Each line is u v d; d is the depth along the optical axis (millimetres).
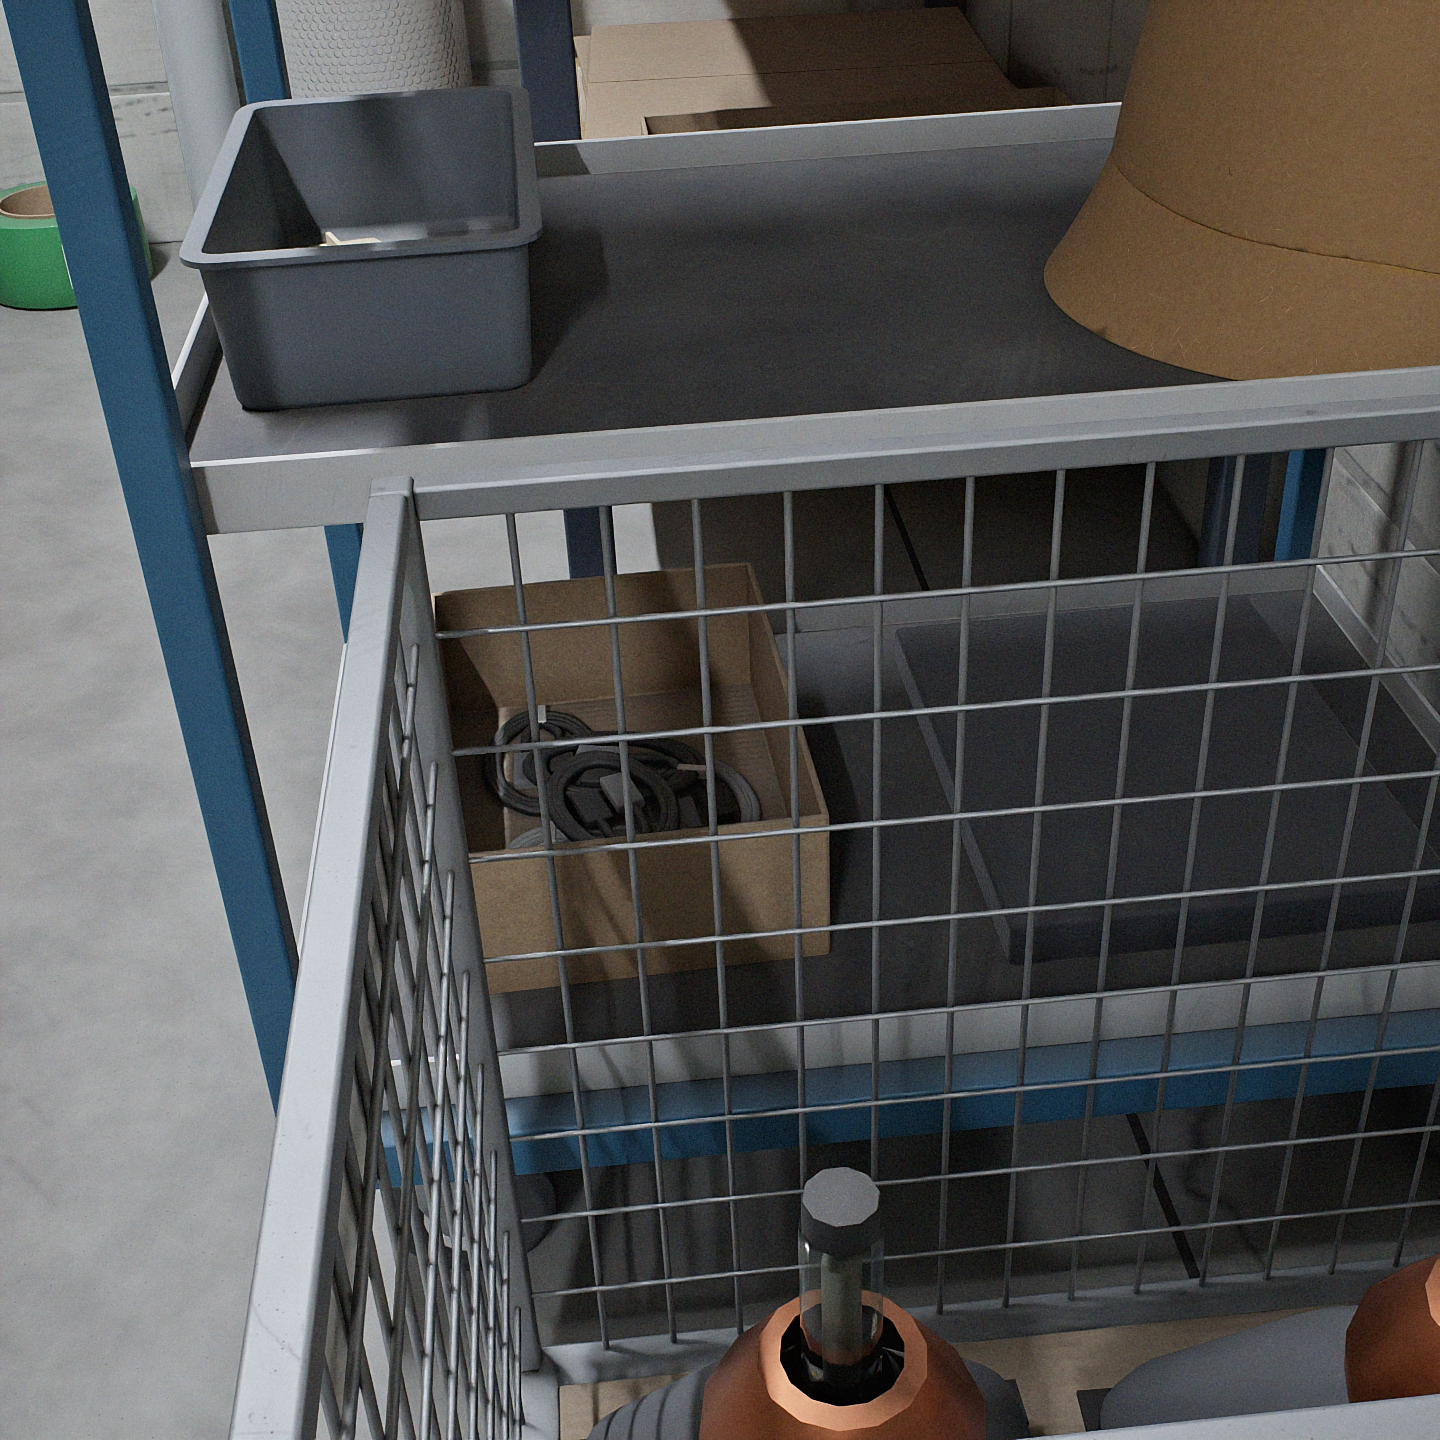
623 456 787
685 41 2296
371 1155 479
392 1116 553
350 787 509
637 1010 1021
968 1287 1064
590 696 1288
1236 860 1066
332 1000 435
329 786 510
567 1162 981
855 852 1134
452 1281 651
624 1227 1112
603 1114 974
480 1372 728
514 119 986
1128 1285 969
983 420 794
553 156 1156
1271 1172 1127
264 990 896
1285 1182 927
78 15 650
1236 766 1144
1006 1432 756
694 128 1729
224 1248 1112
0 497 2009
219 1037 1268
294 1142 397
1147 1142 1152
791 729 749
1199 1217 1100
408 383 864
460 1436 639
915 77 2104
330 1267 380
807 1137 988
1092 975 1030
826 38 2278
